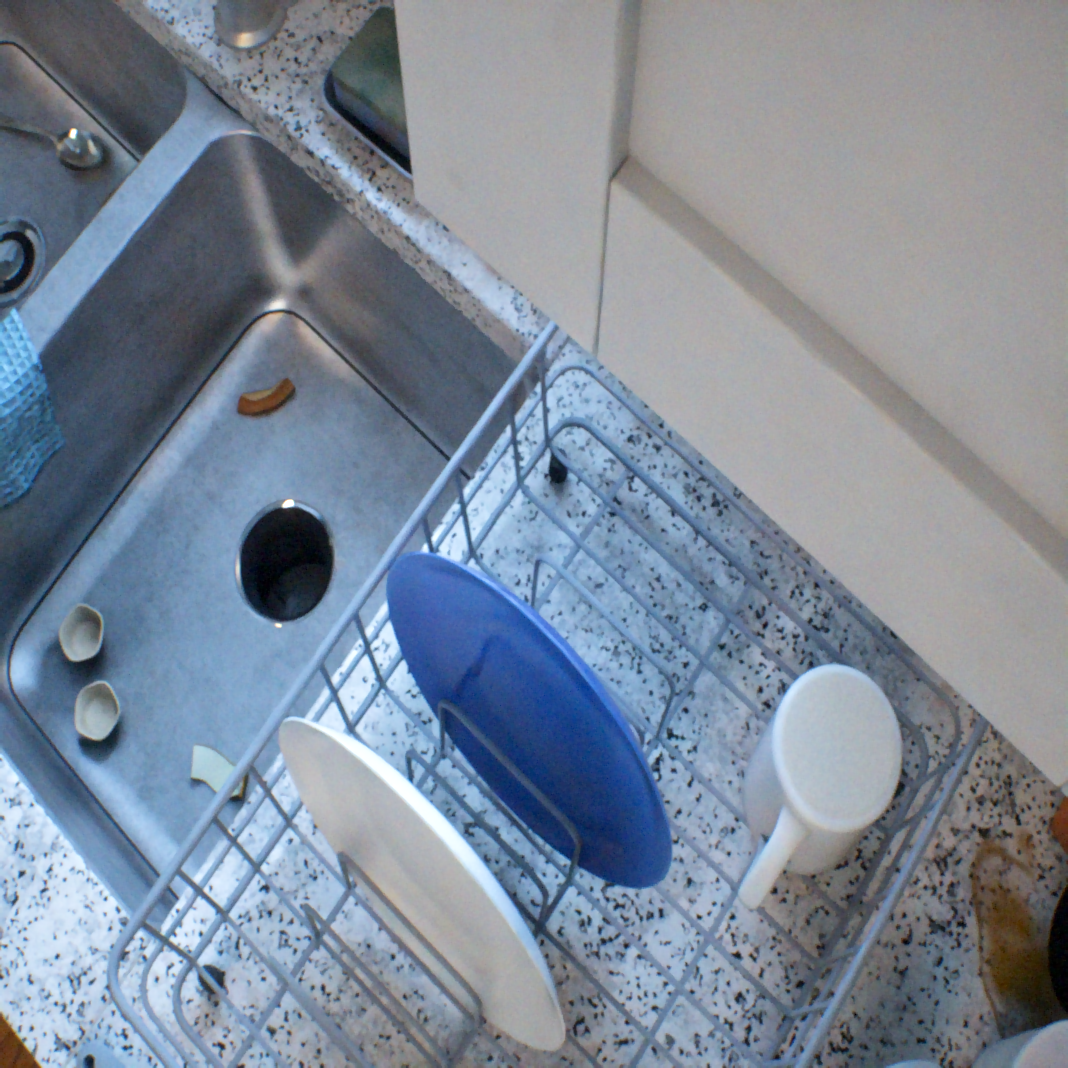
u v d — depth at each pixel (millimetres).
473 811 679
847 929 757
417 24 304
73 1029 729
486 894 553
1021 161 207
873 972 748
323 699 799
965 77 204
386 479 1113
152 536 1094
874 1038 735
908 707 802
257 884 761
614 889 764
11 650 1049
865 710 677
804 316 280
